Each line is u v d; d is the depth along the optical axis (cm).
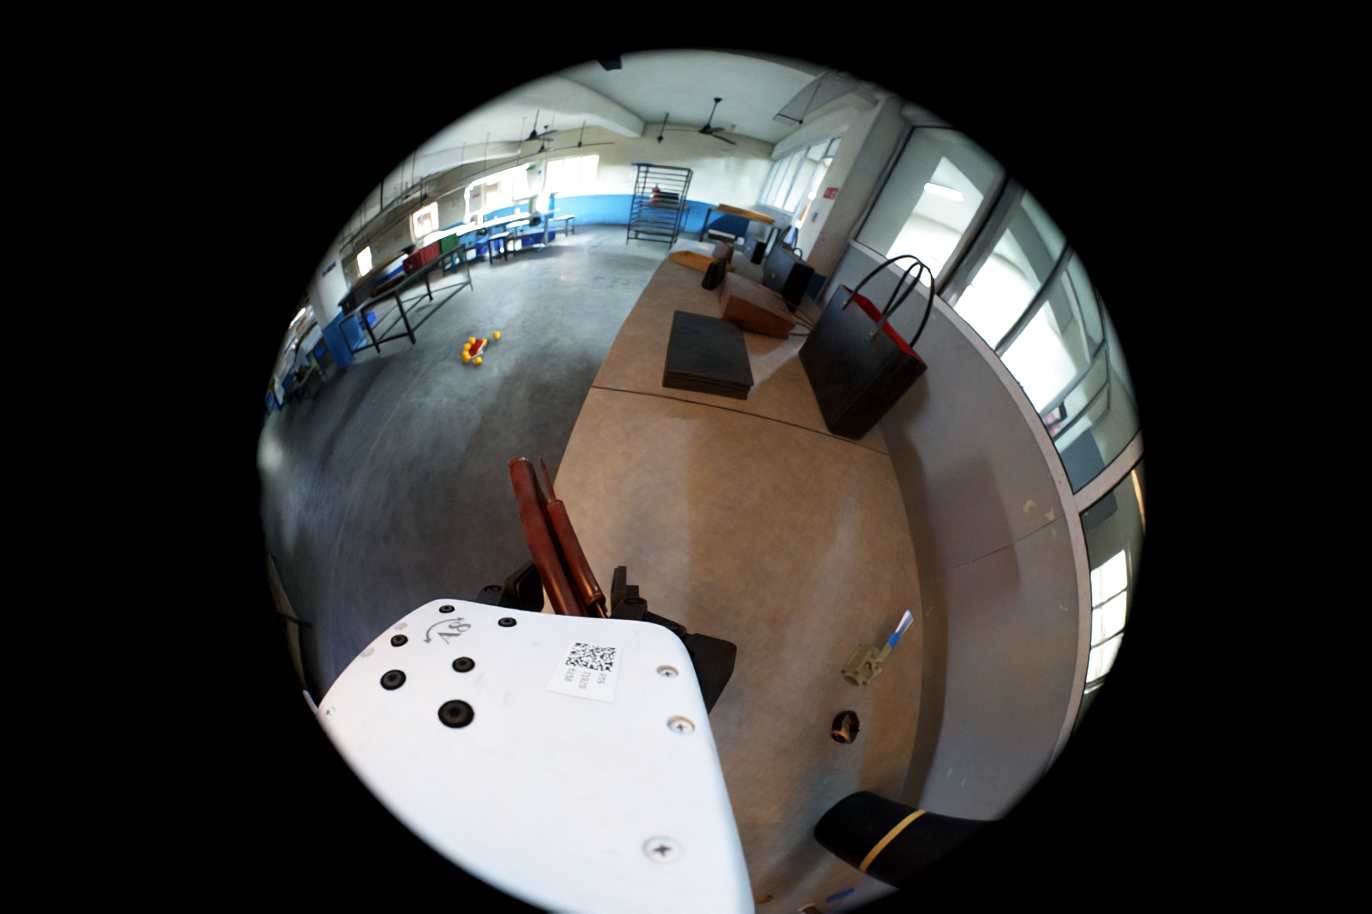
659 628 8.0
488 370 146.4
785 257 83.7
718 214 404.0
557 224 384.4
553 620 7.2
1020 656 24.0
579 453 47.3
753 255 127.3
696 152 246.9
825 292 147.0
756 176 298.3
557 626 6.8
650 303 77.4
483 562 98.3
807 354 73.8
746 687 35.7
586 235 340.7
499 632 5.5
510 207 288.5
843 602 45.7
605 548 41.1
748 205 374.5
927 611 64.6
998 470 45.8
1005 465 43.1
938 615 59.5
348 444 83.6
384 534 80.7
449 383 134.0
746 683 36.0
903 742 31.8
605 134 169.5
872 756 30.3
